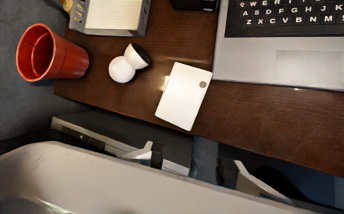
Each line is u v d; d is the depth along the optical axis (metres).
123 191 0.064
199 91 0.305
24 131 0.553
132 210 0.056
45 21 0.555
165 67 0.427
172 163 0.427
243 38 0.343
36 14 0.523
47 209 0.057
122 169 0.077
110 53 0.507
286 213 0.059
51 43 0.509
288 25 0.313
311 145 0.297
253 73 0.331
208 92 0.378
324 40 0.290
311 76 0.293
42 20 0.545
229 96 0.359
